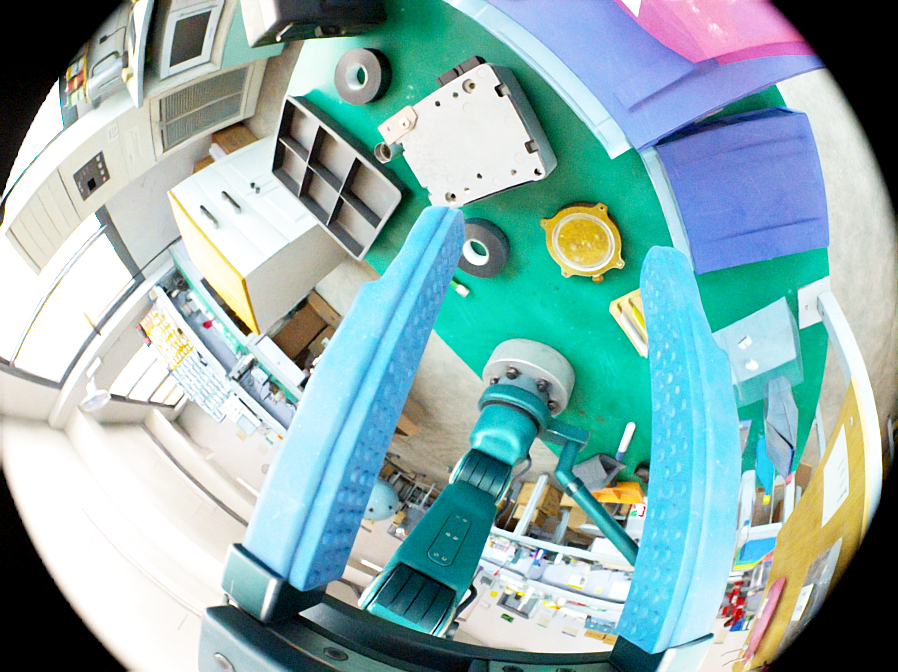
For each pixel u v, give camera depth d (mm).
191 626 696
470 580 177
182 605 694
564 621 3522
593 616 1600
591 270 286
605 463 560
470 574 182
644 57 58
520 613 4287
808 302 136
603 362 386
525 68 183
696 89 55
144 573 621
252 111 1210
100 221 819
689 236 174
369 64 219
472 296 434
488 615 4670
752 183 109
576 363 416
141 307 1763
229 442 5930
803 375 174
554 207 276
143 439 2787
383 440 56
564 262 298
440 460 4367
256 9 89
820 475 86
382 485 5702
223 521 3170
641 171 200
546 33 71
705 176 135
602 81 77
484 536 236
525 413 390
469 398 2356
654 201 212
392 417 57
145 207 1193
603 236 253
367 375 51
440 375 2325
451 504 273
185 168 1332
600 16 53
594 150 212
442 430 3253
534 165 211
